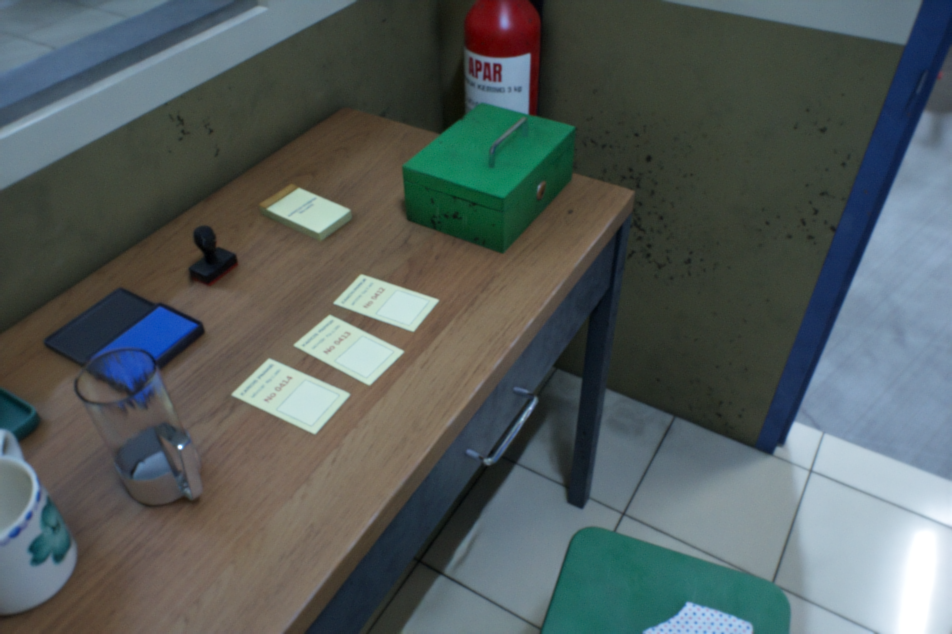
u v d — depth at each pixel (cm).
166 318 86.9
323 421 76.9
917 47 104.8
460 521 154.1
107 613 62.4
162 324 86.1
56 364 83.7
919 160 251.4
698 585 95.1
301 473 72.4
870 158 116.9
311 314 89.0
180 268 95.9
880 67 108.7
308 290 92.2
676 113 129.3
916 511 153.8
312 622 65.0
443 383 80.5
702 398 165.7
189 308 90.2
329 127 121.9
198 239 90.4
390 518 71.7
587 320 170.0
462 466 85.8
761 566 145.6
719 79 121.9
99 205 93.7
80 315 88.5
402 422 76.7
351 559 67.3
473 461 88.4
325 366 82.7
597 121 138.3
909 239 220.1
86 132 88.9
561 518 154.2
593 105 136.8
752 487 158.8
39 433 76.6
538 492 158.9
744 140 125.8
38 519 59.9
